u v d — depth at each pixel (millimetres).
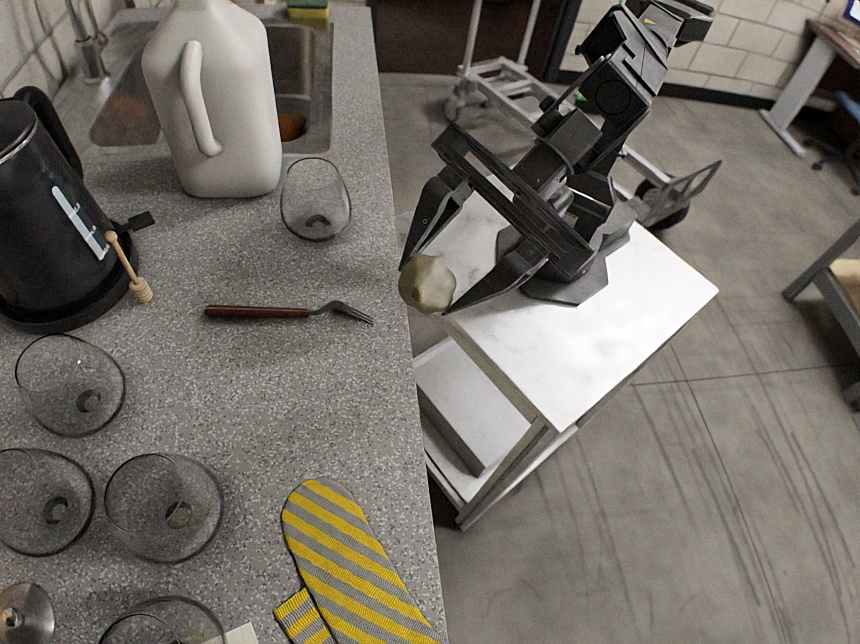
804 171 2717
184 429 461
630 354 741
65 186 435
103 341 503
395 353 542
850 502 1459
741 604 1241
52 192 418
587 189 702
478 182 349
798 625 1209
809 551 1347
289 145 734
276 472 449
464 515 1192
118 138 801
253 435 467
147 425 457
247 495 433
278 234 626
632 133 2625
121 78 810
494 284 344
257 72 524
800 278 1914
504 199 341
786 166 2709
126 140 832
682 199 1801
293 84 1098
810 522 1406
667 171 2447
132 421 457
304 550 409
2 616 315
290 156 721
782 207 2429
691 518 1381
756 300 1969
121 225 551
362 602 387
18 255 420
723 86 2948
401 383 521
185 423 464
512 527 1313
